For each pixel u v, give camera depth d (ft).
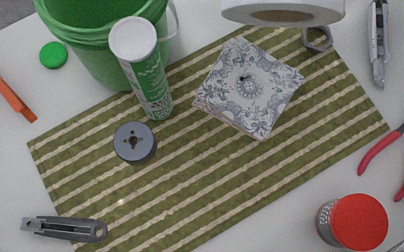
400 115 2.031
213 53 2.116
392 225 1.880
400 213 1.895
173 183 1.930
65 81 2.095
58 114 2.045
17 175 1.960
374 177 1.944
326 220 1.695
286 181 1.929
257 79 1.989
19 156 1.986
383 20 2.117
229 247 1.860
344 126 2.002
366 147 1.986
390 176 1.945
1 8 5.168
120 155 1.827
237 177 1.937
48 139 1.995
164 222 1.880
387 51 2.066
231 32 2.151
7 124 2.033
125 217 1.887
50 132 2.005
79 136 1.998
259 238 1.870
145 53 1.265
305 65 2.095
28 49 2.150
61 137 1.997
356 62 2.114
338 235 1.568
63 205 1.904
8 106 2.060
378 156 1.973
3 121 2.037
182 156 1.966
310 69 2.089
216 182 1.931
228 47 2.067
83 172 1.948
